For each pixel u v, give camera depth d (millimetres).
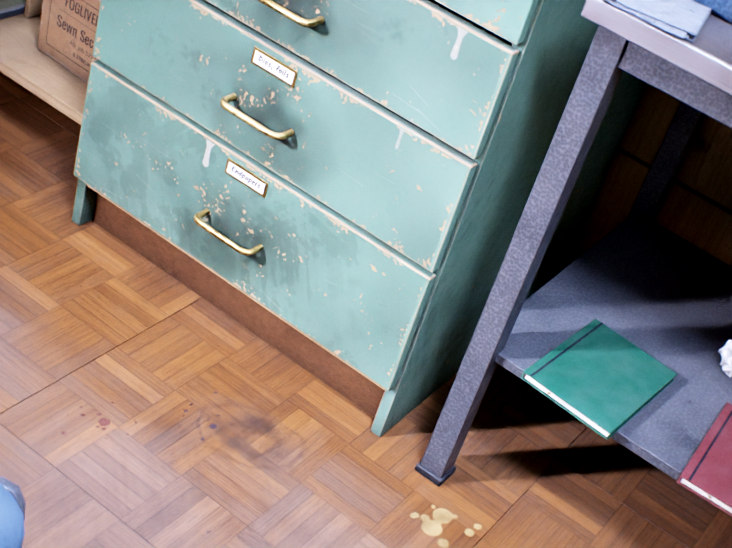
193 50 1892
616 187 2339
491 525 1911
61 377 1914
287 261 1941
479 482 1978
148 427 1881
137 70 1972
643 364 1868
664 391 1853
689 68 1460
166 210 2051
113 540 1699
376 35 1698
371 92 1737
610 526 1979
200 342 2063
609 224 2376
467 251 1856
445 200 1734
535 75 1689
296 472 1889
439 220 1752
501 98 1643
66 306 2044
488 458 2028
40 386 1888
